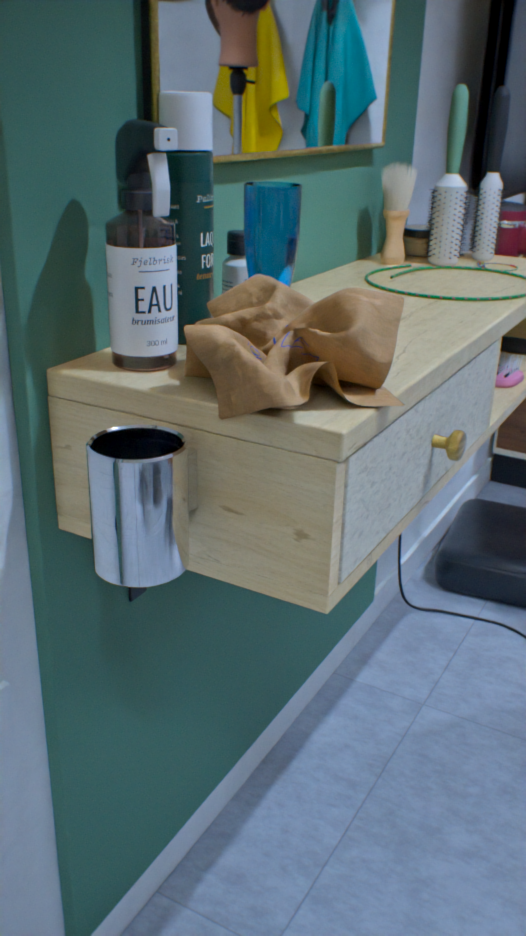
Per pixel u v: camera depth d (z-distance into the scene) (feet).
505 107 4.231
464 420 3.200
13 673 2.868
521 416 8.121
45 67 2.335
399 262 4.364
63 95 2.414
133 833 3.691
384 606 6.337
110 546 2.227
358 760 4.908
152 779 3.736
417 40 4.530
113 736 3.380
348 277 4.019
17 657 2.868
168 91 2.579
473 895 4.091
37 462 2.649
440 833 4.433
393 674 5.650
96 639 3.133
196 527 2.503
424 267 4.230
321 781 4.750
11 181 2.317
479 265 4.329
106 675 3.242
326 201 4.002
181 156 2.622
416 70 4.606
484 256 4.503
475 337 3.066
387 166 4.543
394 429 2.513
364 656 5.825
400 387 2.500
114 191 2.690
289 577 2.395
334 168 4.001
